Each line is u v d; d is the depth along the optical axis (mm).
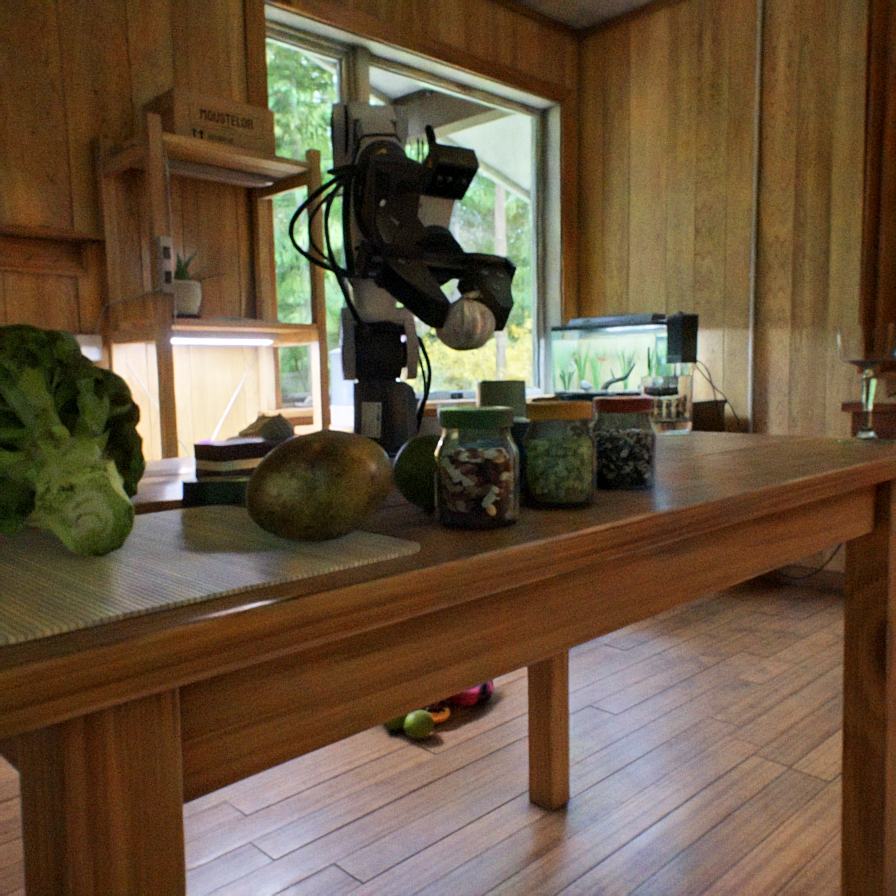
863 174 2921
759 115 3229
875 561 1165
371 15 2984
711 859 1467
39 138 2242
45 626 372
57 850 394
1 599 419
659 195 3572
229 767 469
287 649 416
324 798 1694
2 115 2179
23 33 2205
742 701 2144
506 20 3468
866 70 2891
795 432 3234
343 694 523
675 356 3272
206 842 1547
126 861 411
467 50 3321
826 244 3102
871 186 2893
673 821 1588
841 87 3029
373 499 537
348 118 1014
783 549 960
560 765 1637
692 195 3464
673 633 2696
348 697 526
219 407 2645
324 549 521
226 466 860
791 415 3240
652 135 3576
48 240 2255
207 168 2354
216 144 2212
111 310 2334
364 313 1021
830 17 3040
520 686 2266
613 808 1636
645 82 3582
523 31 3544
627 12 3606
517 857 1478
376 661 540
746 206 3305
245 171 2439
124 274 2414
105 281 2336
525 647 645
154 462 1101
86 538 500
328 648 513
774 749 1877
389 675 549
